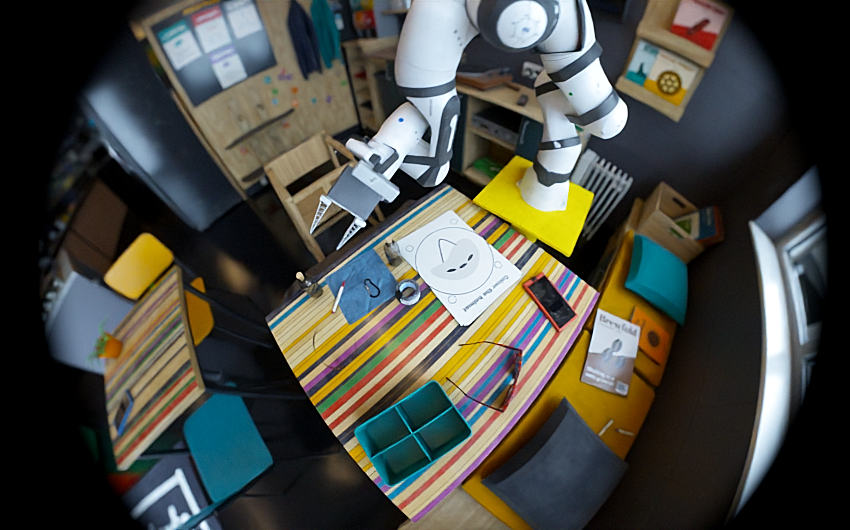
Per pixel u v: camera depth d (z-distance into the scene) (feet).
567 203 2.300
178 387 1.354
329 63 5.473
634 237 2.912
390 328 1.742
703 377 1.423
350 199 1.537
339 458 2.922
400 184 6.204
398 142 1.462
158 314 1.736
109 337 1.290
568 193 2.386
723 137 1.959
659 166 3.208
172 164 3.895
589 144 4.136
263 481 2.540
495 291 1.865
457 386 1.441
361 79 6.122
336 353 1.635
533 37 0.711
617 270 2.813
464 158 5.593
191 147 4.097
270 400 3.358
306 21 4.063
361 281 1.958
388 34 5.203
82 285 1.774
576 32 0.775
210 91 3.705
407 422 1.249
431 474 1.187
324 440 3.068
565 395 2.048
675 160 2.887
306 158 3.409
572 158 1.728
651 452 1.405
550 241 2.033
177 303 1.823
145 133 2.922
